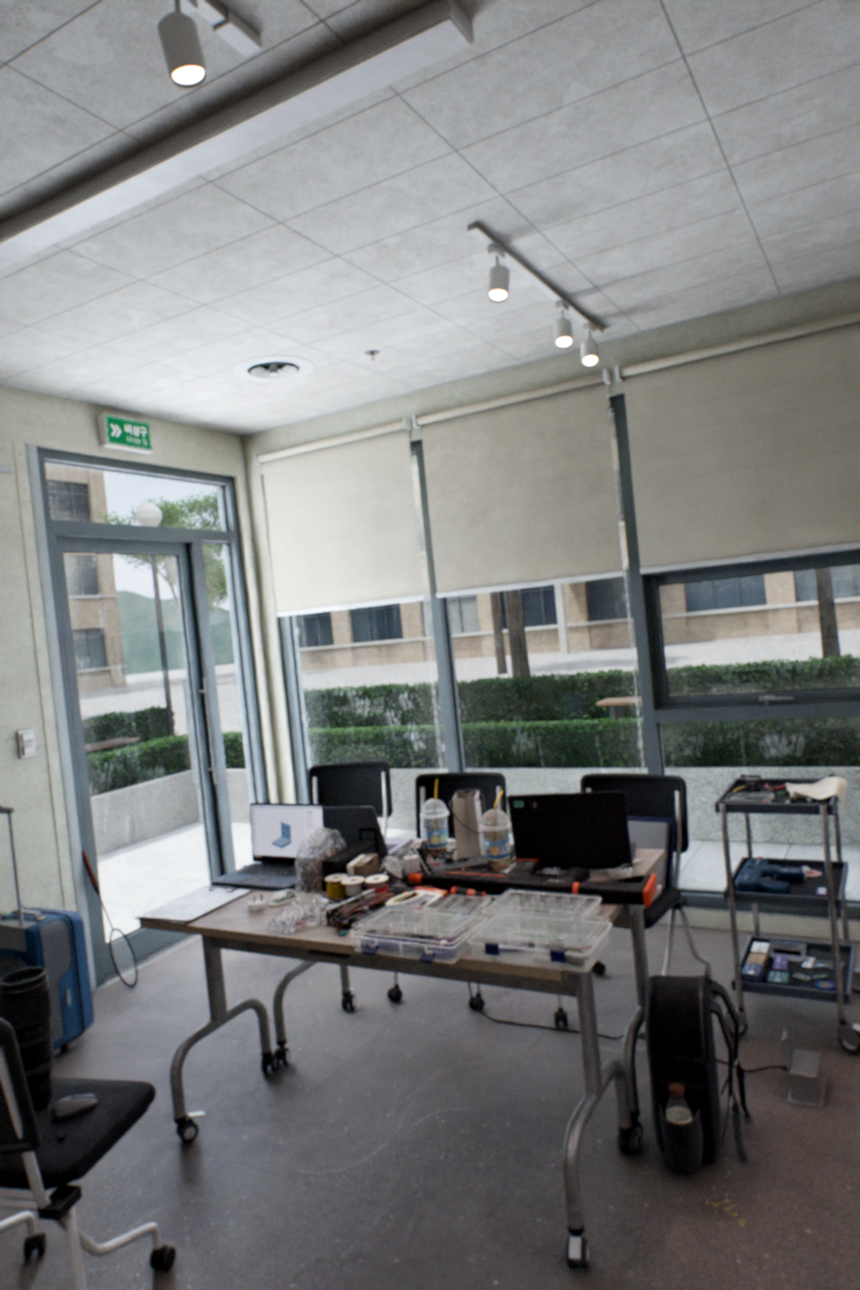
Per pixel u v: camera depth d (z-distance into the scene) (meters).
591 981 2.182
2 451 3.707
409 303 3.274
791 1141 2.359
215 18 1.660
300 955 2.619
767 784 3.221
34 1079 2.016
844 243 3.115
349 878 2.630
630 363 3.940
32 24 1.654
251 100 1.928
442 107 2.052
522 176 2.411
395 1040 3.164
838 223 2.937
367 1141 2.555
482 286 3.178
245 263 2.788
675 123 2.221
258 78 1.879
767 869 3.073
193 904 2.697
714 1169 2.275
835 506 3.547
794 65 2.025
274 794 5.109
